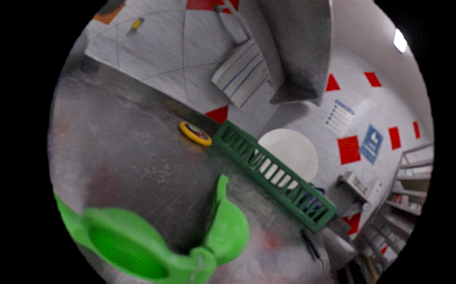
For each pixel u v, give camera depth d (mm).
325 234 378
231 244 57
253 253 108
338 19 417
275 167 441
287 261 111
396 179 307
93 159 57
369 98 582
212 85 432
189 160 222
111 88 160
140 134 165
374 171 503
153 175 123
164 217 88
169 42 220
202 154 289
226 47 355
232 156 416
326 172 711
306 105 863
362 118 617
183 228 92
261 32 389
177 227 88
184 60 294
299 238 188
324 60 363
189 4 158
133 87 214
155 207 90
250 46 336
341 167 662
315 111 822
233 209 80
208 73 386
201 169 224
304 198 392
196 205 135
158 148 178
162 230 74
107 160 76
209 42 302
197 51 301
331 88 776
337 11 328
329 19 159
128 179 87
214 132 575
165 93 304
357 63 637
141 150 139
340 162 673
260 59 407
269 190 341
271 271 85
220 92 482
